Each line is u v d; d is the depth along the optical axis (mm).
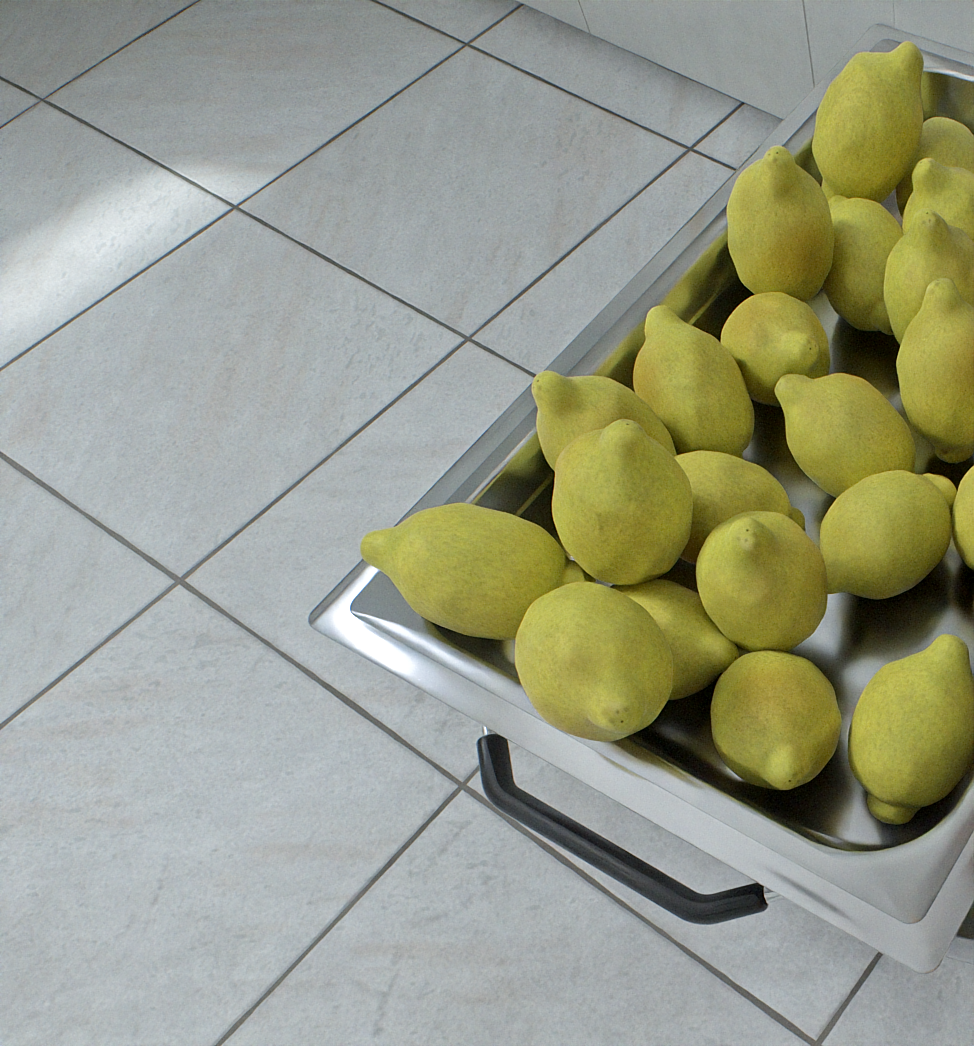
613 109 822
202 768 566
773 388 441
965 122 523
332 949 518
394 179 789
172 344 714
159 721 580
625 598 322
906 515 380
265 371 701
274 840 546
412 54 859
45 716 583
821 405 395
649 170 788
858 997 501
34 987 514
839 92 442
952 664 339
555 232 758
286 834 547
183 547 635
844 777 401
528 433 403
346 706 581
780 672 344
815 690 347
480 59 855
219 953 519
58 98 843
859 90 437
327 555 630
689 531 359
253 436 675
